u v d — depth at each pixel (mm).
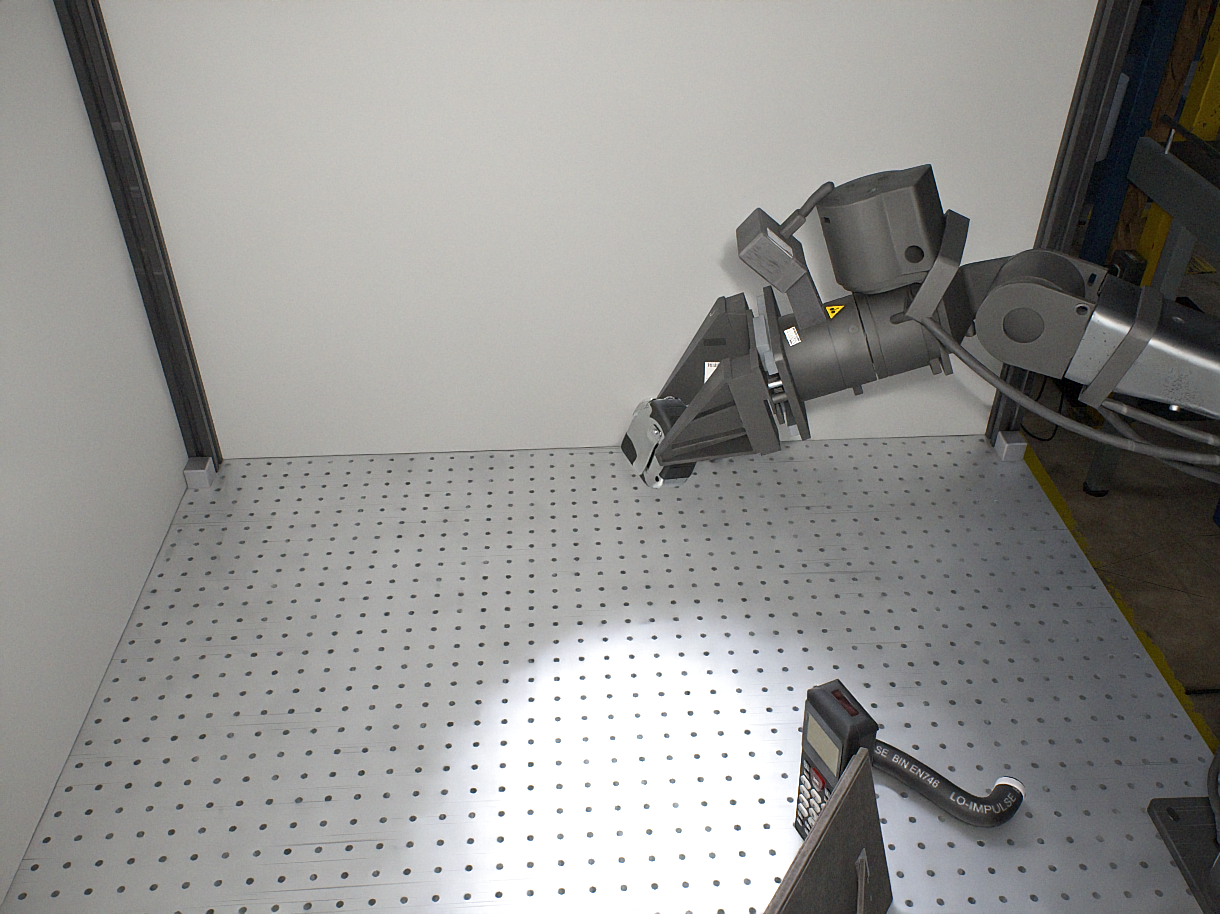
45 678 937
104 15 1037
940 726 1005
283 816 924
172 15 1040
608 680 1049
